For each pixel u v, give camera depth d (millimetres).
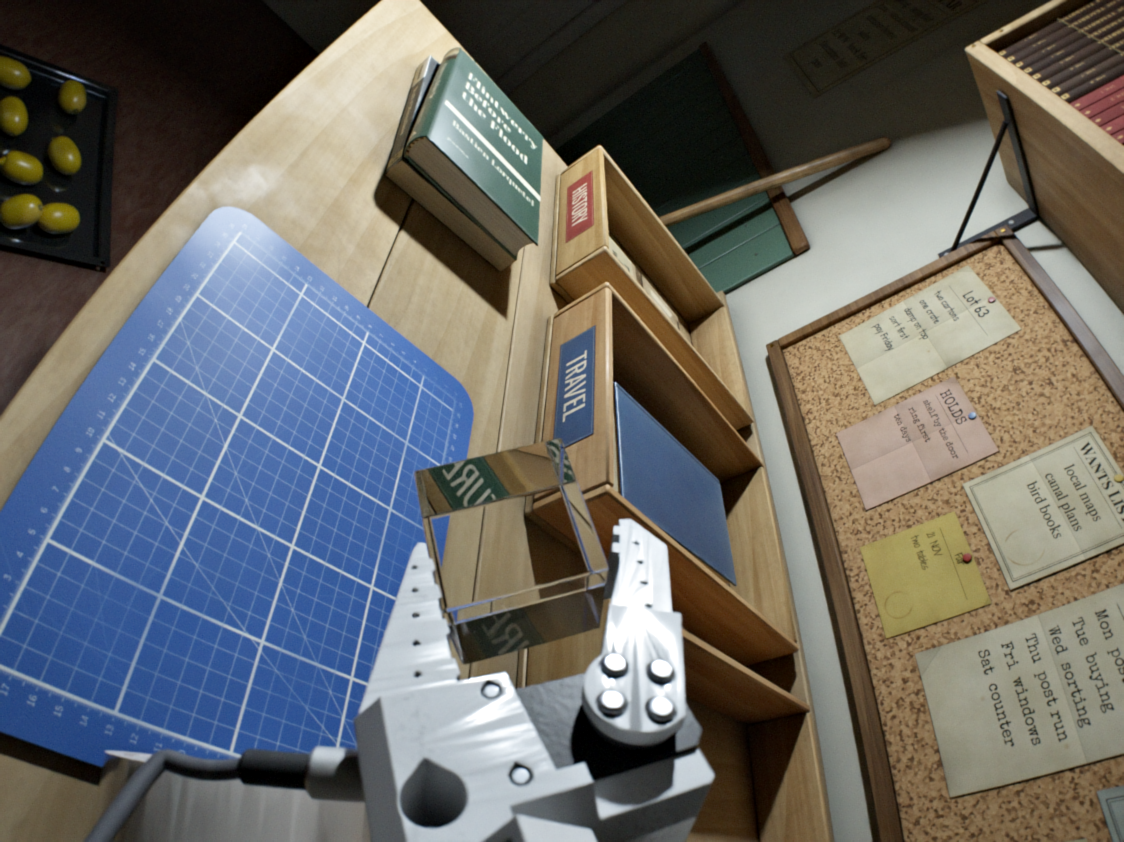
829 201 1043
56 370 234
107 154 1179
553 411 522
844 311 864
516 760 110
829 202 1042
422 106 535
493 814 100
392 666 135
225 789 148
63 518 213
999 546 566
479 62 2047
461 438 436
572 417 499
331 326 378
